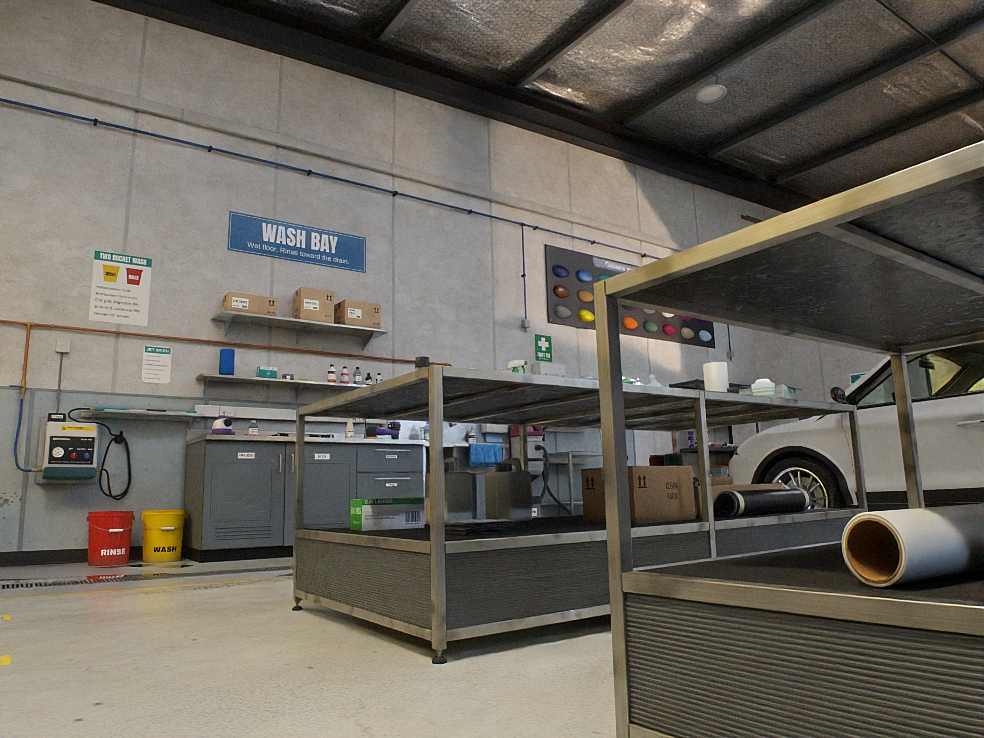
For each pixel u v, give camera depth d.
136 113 5.608
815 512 3.043
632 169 9.146
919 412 4.470
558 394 2.596
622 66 7.706
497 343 7.370
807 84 8.268
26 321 4.924
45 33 5.293
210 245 5.793
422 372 2.034
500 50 7.335
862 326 1.585
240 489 4.970
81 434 4.770
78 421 4.903
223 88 6.080
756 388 3.046
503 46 7.268
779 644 0.890
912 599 0.762
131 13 5.710
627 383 2.431
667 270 1.097
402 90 7.170
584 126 8.603
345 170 6.658
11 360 4.830
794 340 9.544
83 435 4.774
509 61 7.568
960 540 0.868
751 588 0.925
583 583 2.176
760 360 9.965
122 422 5.184
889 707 0.770
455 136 7.510
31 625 2.437
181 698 1.543
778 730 0.878
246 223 5.999
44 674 1.748
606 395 1.187
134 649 2.051
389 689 1.604
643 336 8.684
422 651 1.991
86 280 5.200
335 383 6.005
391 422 6.001
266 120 6.269
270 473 5.113
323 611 2.713
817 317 1.488
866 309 1.428
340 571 2.416
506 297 7.545
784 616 0.888
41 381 4.919
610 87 8.129
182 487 5.354
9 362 4.821
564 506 6.933
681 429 4.179
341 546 2.426
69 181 5.237
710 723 0.964
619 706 1.100
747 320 1.446
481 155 7.677
